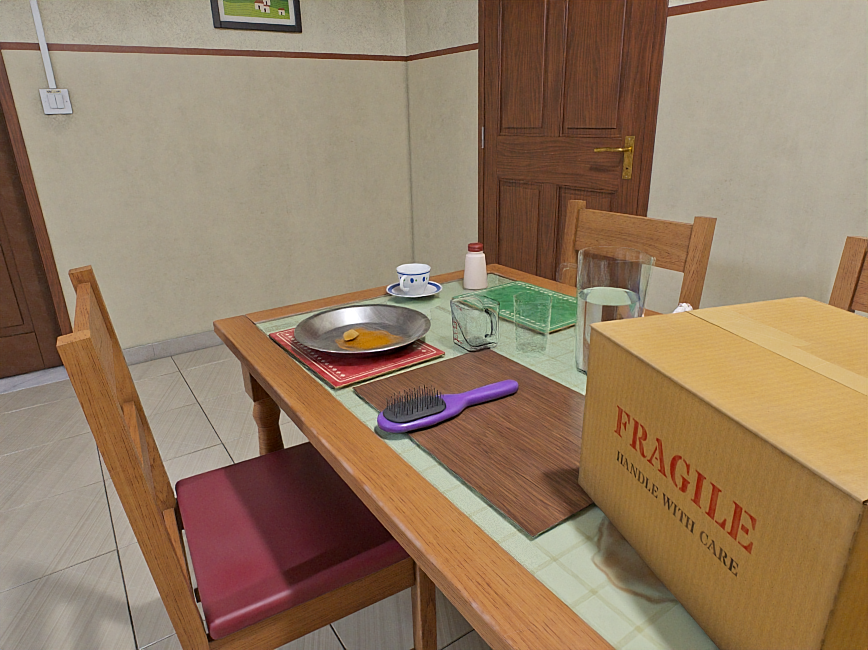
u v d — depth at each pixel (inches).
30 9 89.77
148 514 28.67
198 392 100.75
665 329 22.19
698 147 75.67
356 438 29.94
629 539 21.97
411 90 129.17
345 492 43.37
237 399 97.85
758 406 16.33
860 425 15.19
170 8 100.36
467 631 52.71
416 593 40.14
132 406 39.72
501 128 107.45
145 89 101.63
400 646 51.37
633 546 21.76
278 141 117.37
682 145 77.50
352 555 37.09
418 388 35.12
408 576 39.40
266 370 38.34
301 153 120.76
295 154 120.10
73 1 92.52
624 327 22.48
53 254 100.62
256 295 123.75
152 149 104.86
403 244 141.43
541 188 102.04
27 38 90.54
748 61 68.14
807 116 64.15
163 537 29.43
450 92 117.47
